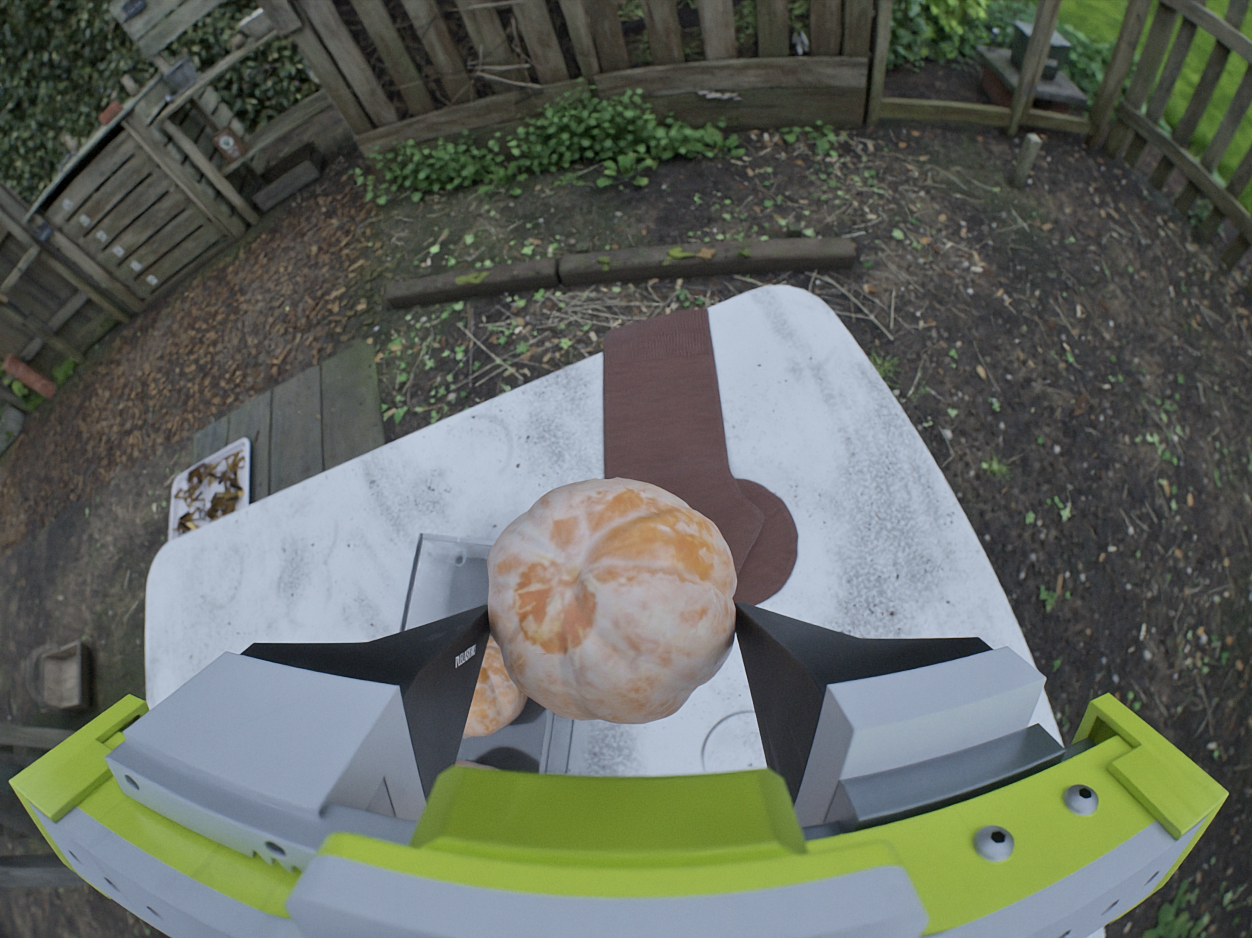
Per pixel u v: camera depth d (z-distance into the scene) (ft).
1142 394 2.339
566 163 5.512
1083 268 3.002
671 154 5.096
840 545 0.903
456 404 4.468
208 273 7.713
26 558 6.090
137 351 7.487
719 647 0.331
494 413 1.324
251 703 0.202
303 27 4.570
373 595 1.176
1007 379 2.949
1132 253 2.805
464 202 5.965
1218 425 1.826
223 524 1.453
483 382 4.481
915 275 3.632
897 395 3.247
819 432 1.028
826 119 4.681
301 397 5.200
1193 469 1.869
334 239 6.563
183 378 6.355
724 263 4.132
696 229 4.603
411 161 6.355
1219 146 1.649
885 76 4.958
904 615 0.789
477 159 5.927
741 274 4.205
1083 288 2.927
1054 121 3.469
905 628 0.777
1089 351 2.707
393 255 5.908
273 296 6.444
